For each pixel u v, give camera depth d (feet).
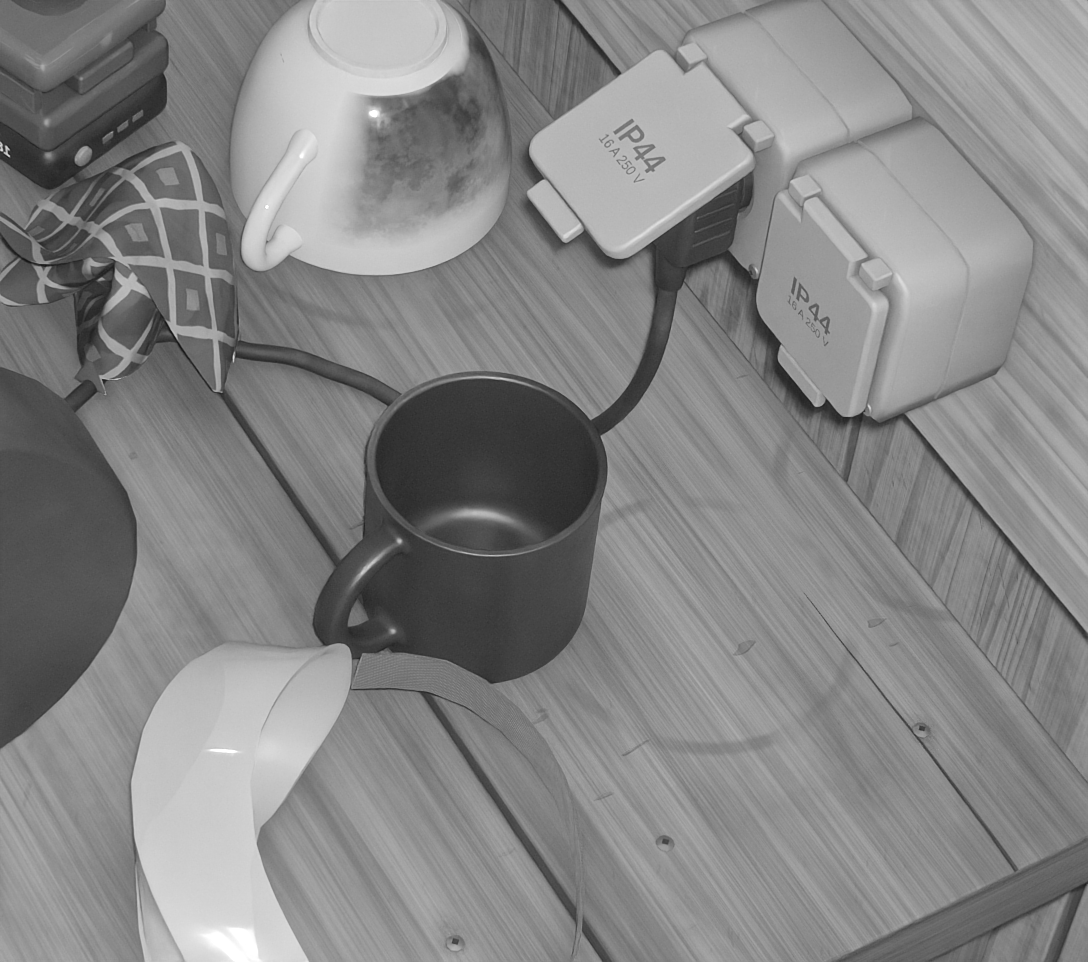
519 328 4.399
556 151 3.714
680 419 4.318
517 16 5.043
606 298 4.446
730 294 4.745
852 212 3.585
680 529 4.198
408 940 3.776
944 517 4.422
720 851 3.888
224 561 4.107
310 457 4.227
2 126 4.460
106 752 3.910
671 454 4.278
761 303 3.761
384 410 4.288
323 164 4.323
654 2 4.183
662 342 3.978
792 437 4.313
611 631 4.085
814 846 3.903
